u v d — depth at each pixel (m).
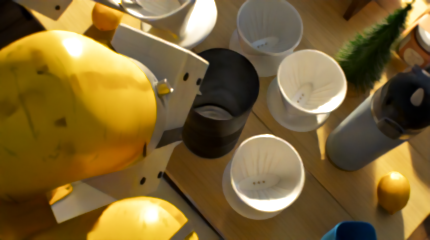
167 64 0.304
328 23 0.843
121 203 0.220
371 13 0.861
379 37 0.655
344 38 0.835
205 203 0.711
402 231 0.726
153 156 0.324
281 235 0.706
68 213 0.757
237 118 0.559
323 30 0.837
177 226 0.214
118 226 0.203
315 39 0.828
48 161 0.195
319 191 0.735
